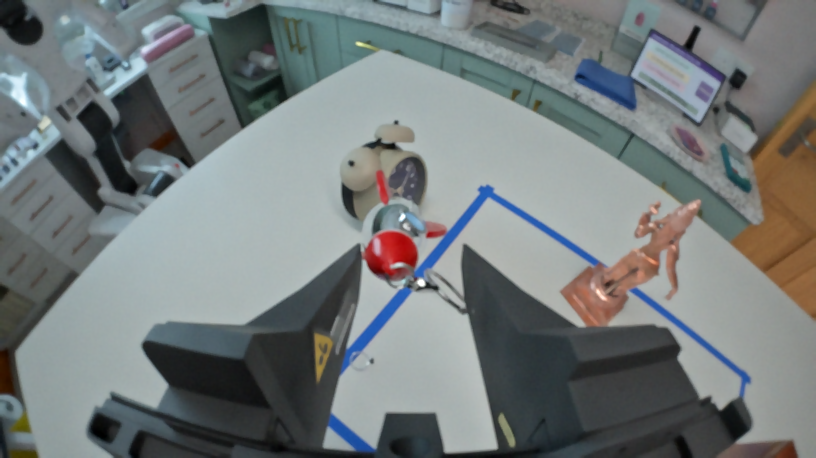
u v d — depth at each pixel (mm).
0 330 843
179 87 1242
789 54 435
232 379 50
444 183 447
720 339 306
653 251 238
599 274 327
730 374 276
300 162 468
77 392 246
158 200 428
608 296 307
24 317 978
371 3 911
